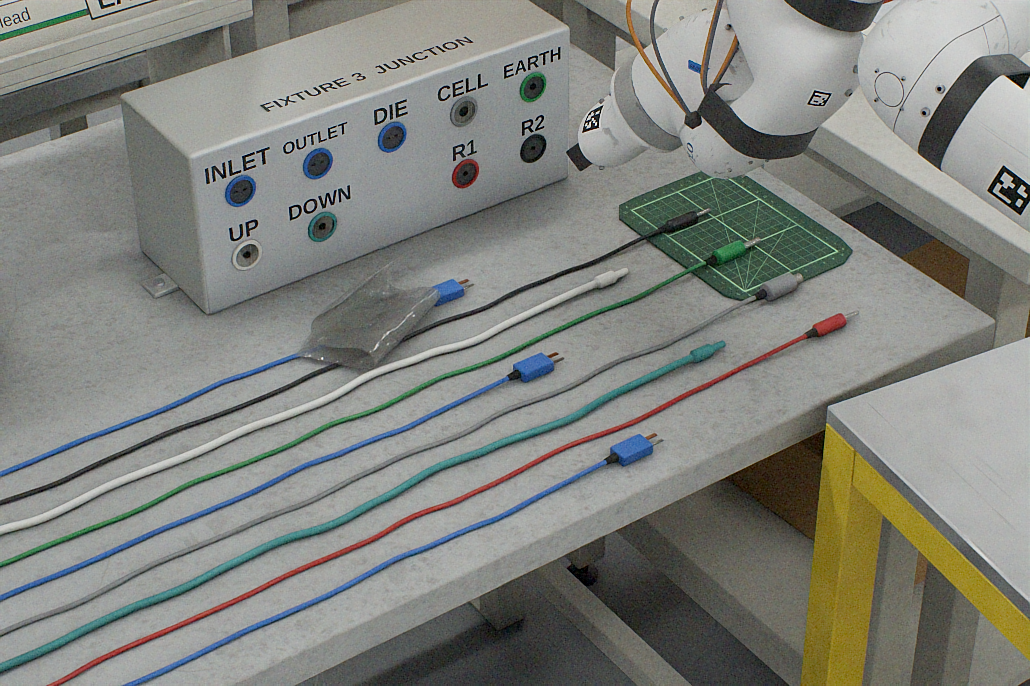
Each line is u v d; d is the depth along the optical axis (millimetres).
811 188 2988
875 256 1777
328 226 1742
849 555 1647
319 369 1651
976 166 1342
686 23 1587
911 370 1666
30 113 2034
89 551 1489
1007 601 1452
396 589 1455
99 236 1811
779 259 1770
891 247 3226
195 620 1430
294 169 1692
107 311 1722
